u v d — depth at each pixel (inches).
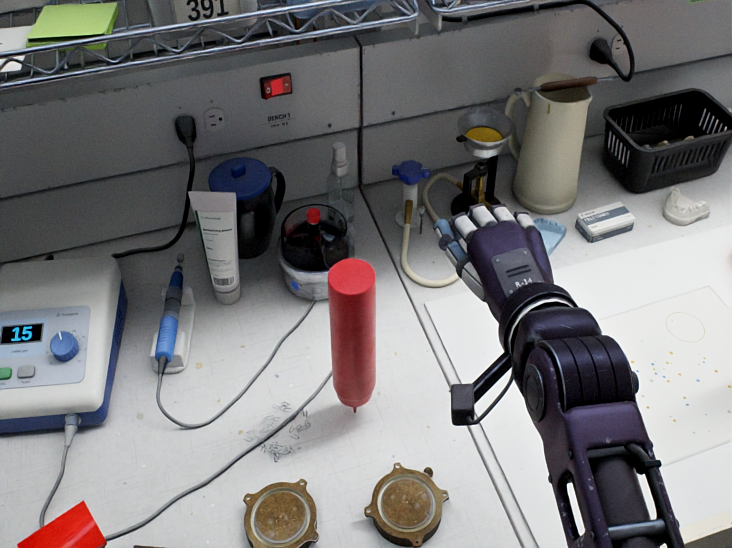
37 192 43.08
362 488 34.64
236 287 42.51
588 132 53.12
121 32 31.11
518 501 33.87
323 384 38.58
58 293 38.10
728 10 49.99
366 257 45.32
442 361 39.75
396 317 41.94
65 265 39.61
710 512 33.41
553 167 45.95
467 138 43.51
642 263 44.42
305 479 34.99
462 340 40.44
